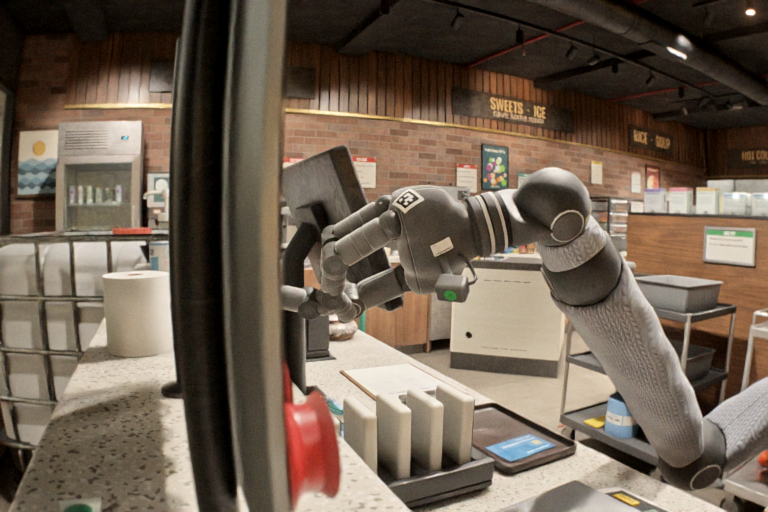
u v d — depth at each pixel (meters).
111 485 0.223
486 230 0.456
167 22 3.849
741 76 3.734
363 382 0.966
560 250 0.478
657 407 0.570
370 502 0.231
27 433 1.674
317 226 0.809
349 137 4.959
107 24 3.673
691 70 4.645
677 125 7.237
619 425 2.311
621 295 0.510
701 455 0.619
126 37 3.916
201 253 0.127
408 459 0.529
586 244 0.475
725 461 0.618
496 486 0.570
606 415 2.413
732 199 2.304
